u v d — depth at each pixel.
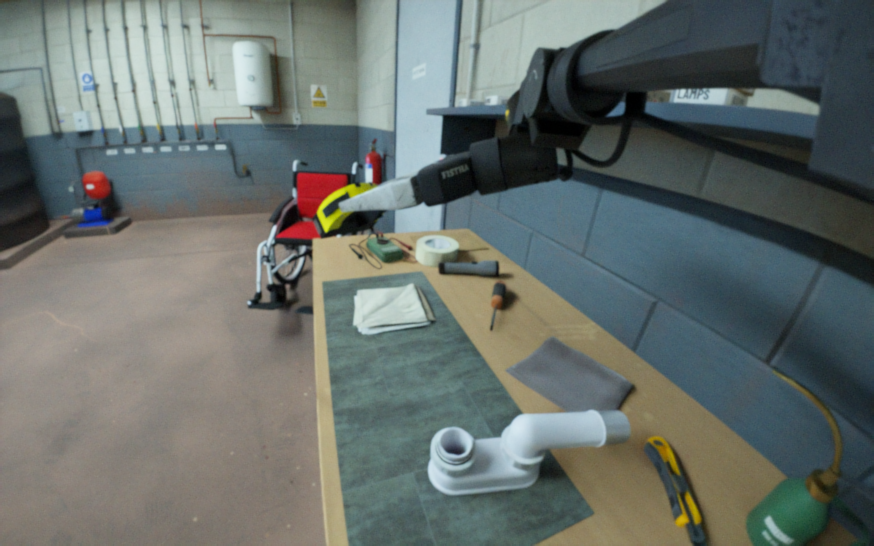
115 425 1.199
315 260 0.901
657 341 0.551
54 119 2.893
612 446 0.401
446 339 0.605
